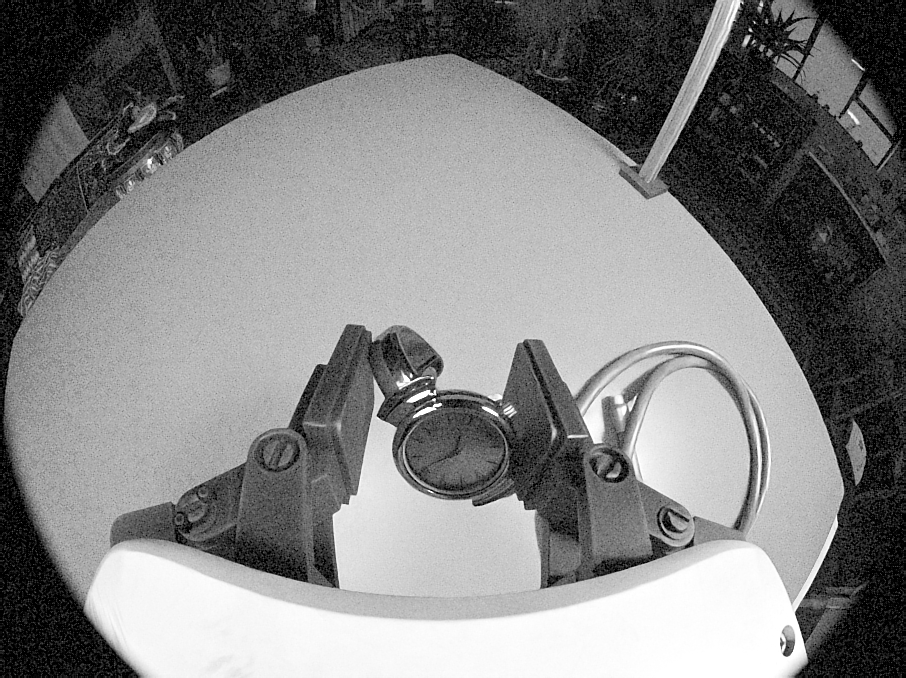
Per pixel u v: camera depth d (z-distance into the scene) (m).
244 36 1.683
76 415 0.173
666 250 0.326
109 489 0.152
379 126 0.407
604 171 0.385
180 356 0.235
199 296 0.266
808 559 0.144
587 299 0.286
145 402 0.207
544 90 1.536
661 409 0.242
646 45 1.310
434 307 0.273
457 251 0.301
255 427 0.216
